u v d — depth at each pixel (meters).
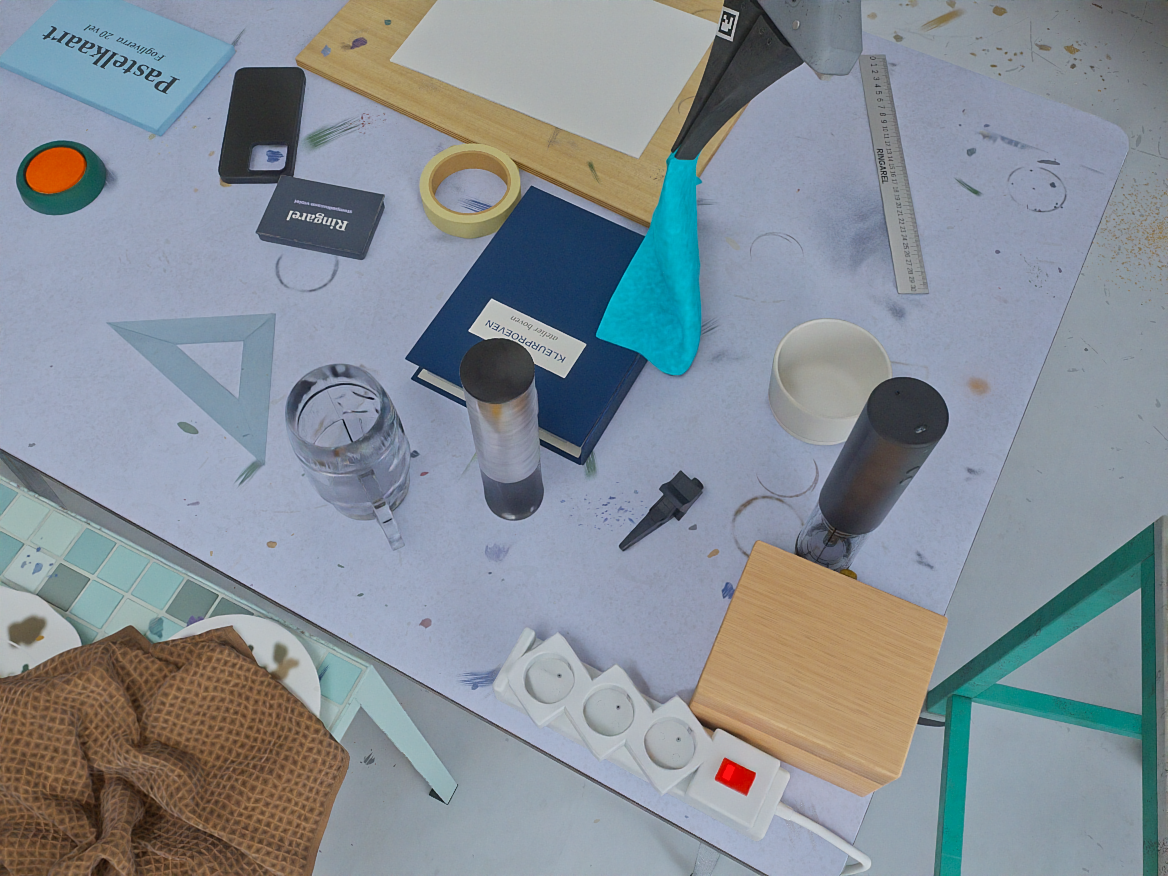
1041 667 1.600
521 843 1.491
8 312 1.006
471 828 1.500
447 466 0.934
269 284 1.020
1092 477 1.738
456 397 0.962
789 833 0.799
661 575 0.889
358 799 1.517
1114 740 1.552
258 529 0.909
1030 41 2.170
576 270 0.979
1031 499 1.721
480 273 0.978
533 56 1.132
